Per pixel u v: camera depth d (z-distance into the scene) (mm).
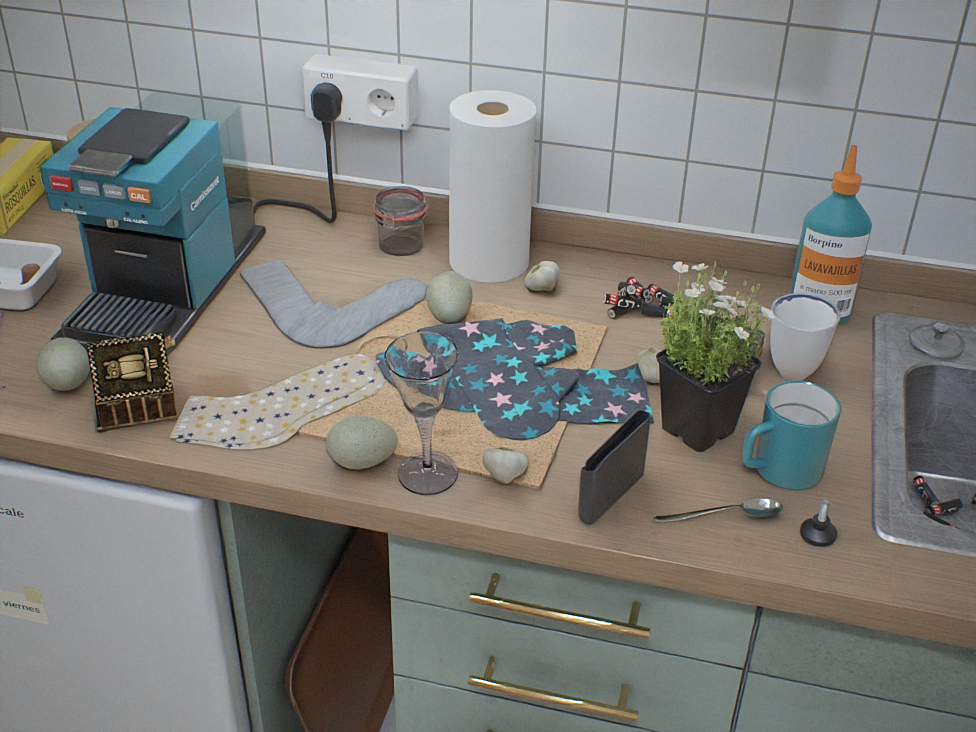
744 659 1356
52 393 1443
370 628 1972
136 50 1737
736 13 1498
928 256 1623
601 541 1266
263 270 1653
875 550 1264
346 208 1795
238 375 1479
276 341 1537
